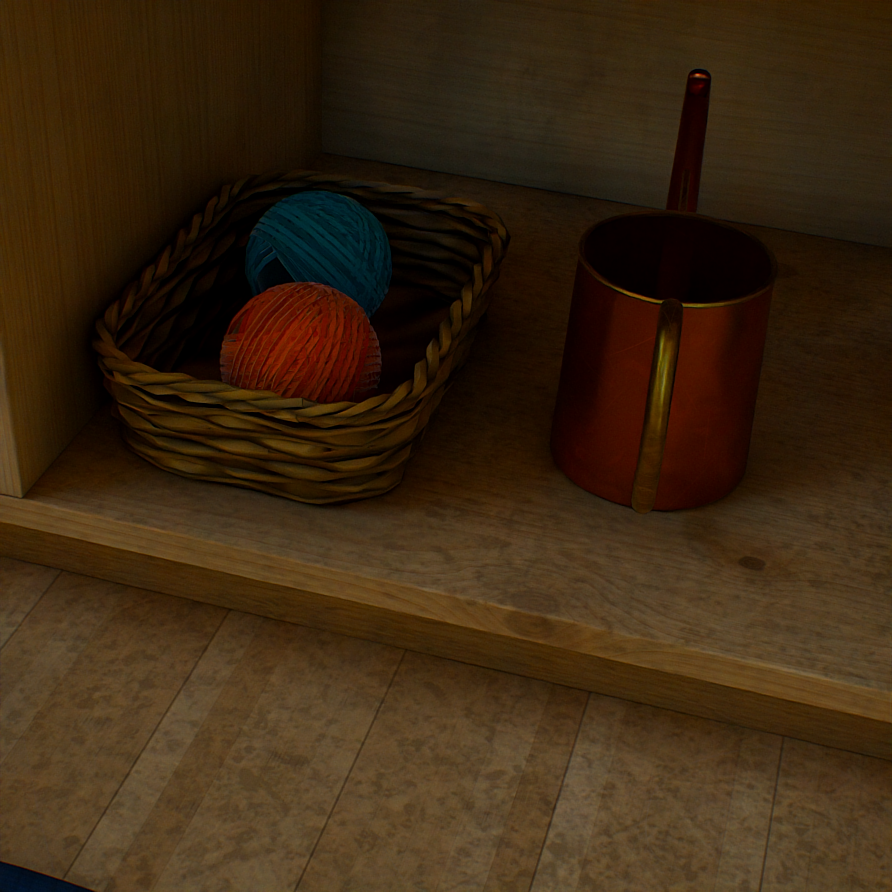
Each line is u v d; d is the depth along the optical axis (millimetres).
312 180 903
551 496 773
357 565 722
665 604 711
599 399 746
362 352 753
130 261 814
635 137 1014
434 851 699
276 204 845
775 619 706
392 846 701
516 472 788
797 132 983
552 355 881
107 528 745
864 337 915
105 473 770
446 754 748
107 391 819
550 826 715
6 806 708
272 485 752
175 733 750
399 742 753
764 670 683
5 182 674
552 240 995
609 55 989
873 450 820
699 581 725
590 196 1046
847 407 853
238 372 748
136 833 699
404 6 1008
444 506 762
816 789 742
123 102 769
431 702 776
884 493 789
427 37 1015
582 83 1004
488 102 1028
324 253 820
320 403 716
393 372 847
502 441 810
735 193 1017
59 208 727
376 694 778
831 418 843
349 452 730
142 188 810
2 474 744
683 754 756
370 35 1025
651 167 1023
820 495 785
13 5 651
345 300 763
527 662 787
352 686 782
